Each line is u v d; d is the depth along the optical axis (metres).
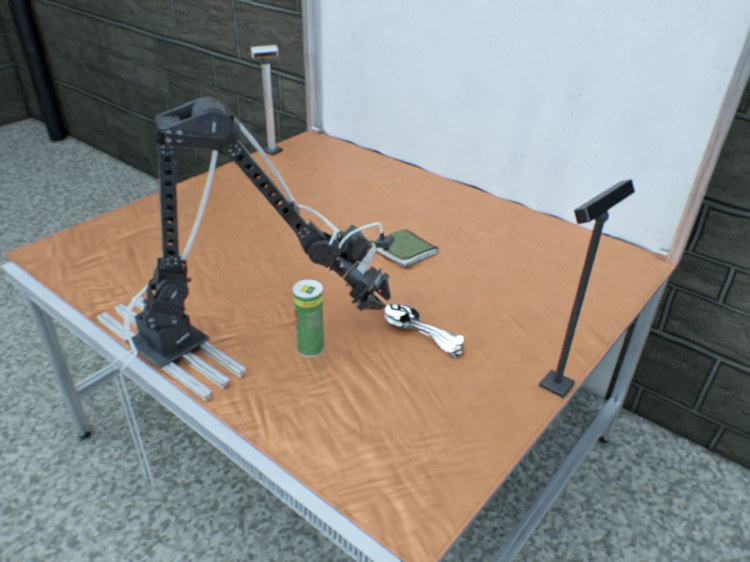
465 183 2.440
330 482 1.212
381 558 1.091
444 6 1.994
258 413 1.351
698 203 1.722
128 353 1.447
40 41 4.101
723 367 2.106
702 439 2.283
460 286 1.741
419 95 2.214
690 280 2.043
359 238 1.495
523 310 1.659
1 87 4.478
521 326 1.605
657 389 2.308
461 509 1.169
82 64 3.893
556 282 1.765
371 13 2.184
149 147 3.832
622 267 1.832
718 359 2.105
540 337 1.571
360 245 1.507
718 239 1.928
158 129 1.186
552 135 1.943
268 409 1.361
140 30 3.347
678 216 1.807
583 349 1.538
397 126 2.333
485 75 2.008
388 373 1.457
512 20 1.871
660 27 1.624
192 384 1.389
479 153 2.160
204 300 1.668
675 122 1.708
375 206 2.101
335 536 1.156
